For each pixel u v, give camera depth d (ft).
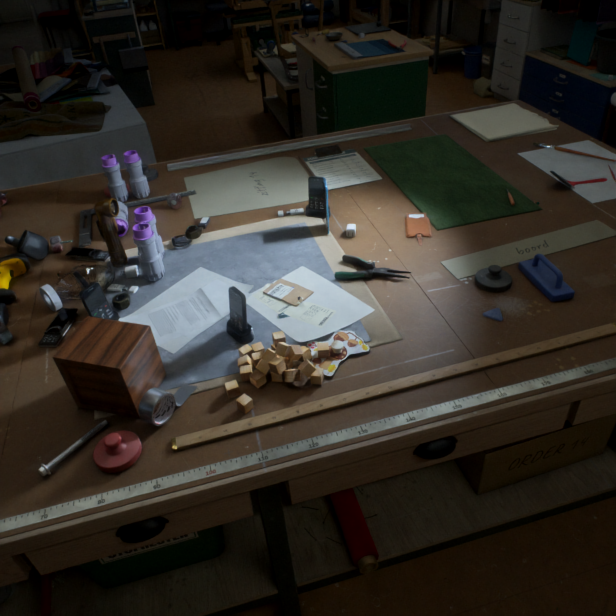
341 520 5.060
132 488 3.301
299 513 5.351
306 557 5.000
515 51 15.134
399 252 5.111
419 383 3.762
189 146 15.616
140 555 4.654
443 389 3.737
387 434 3.478
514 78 15.446
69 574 5.045
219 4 24.752
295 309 4.533
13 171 9.800
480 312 4.344
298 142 7.253
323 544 5.085
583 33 13.138
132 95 18.536
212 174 6.798
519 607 5.362
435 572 5.689
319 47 11.452
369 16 23.948
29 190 6.860
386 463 3.862
